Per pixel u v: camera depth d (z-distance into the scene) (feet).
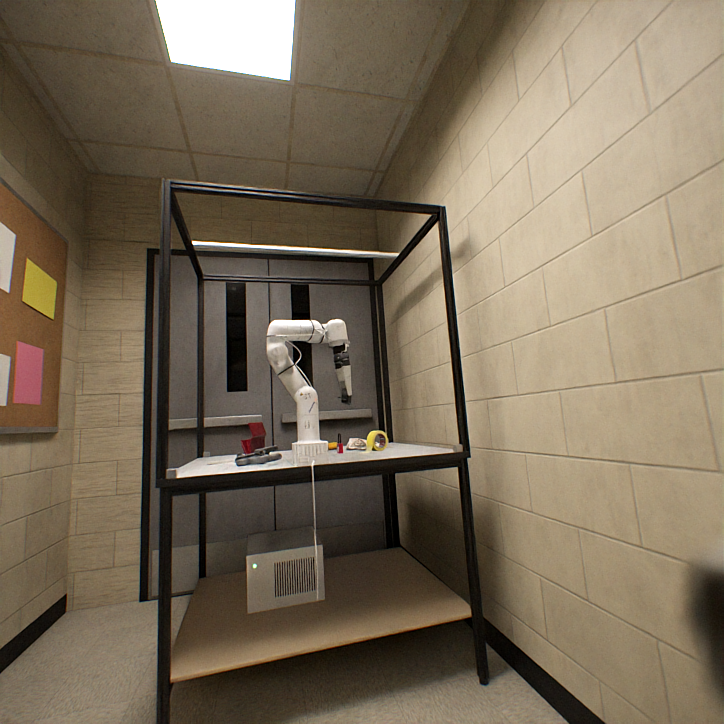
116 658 5.533
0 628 5.375
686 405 2.749
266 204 9.313
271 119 7.265
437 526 6.831
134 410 7.919
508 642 4.858
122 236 8.402
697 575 0.397
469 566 4.732
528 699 4.257
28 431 5.961
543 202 4.090
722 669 0.391
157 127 7.283
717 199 2.532
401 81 6.619
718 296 2.540
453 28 5.754
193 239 8.760
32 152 6.412
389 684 4.639
